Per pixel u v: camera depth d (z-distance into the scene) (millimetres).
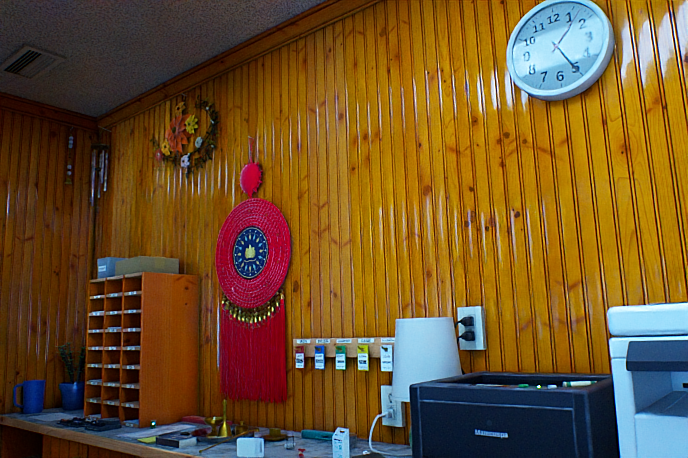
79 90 2637
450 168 1645
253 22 2108
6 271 2578
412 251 1695
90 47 2243
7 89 2592
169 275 2214
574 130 1430
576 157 1419
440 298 1620
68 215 2843
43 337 2669
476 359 1527
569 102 1446
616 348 903
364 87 1887
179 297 2236
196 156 2441
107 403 2189
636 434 870
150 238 2599
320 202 1953
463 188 1611
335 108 1961
